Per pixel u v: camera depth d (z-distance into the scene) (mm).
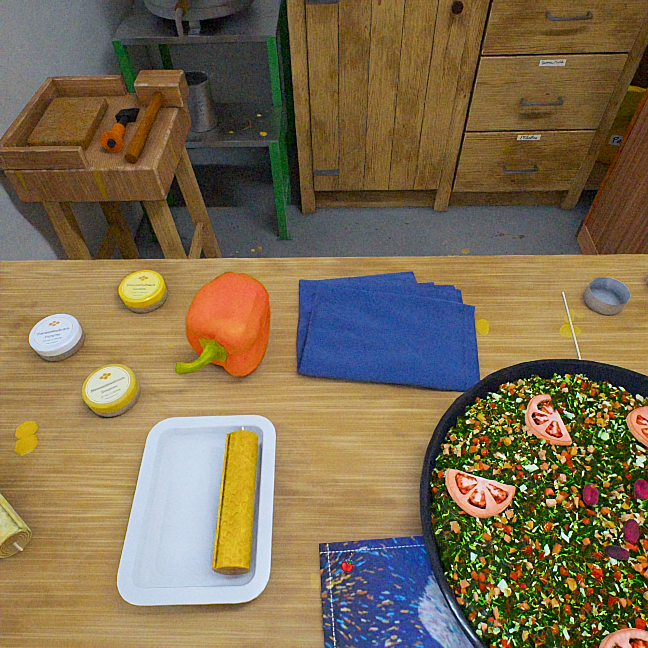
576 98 1561
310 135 1693
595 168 1891
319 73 1516
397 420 431
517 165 1748
